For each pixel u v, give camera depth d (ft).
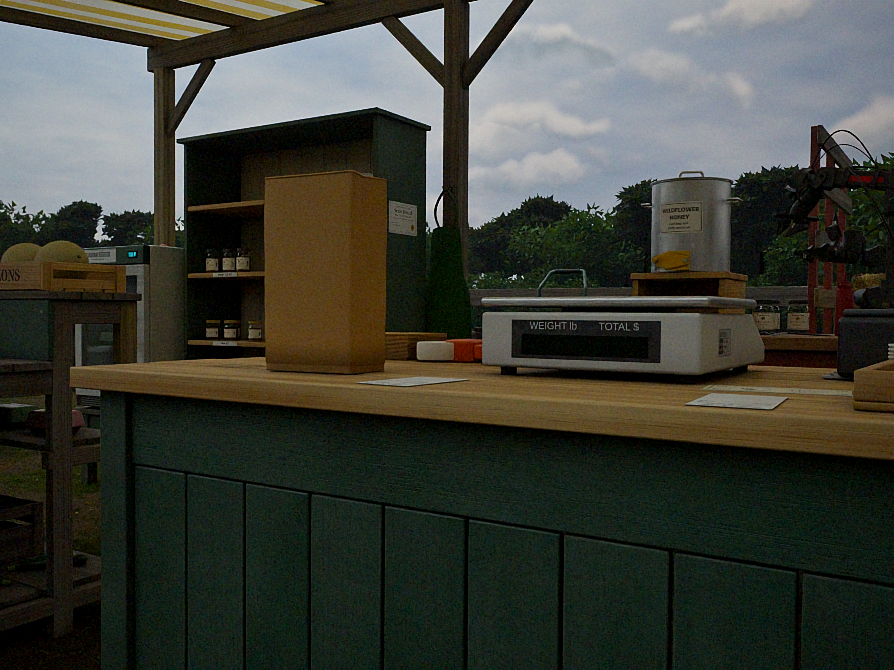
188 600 3.829
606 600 2.732
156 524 3.940
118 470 4.023
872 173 8.044
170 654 3.904
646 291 10.154
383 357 3.855
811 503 2.384
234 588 3.666
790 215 8.875
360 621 3.288
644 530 2.651
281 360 3.807
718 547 2.527
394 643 3.200
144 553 3.992
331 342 3.669
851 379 3.542
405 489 3.150
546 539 2.844
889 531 2.279
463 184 12.969
